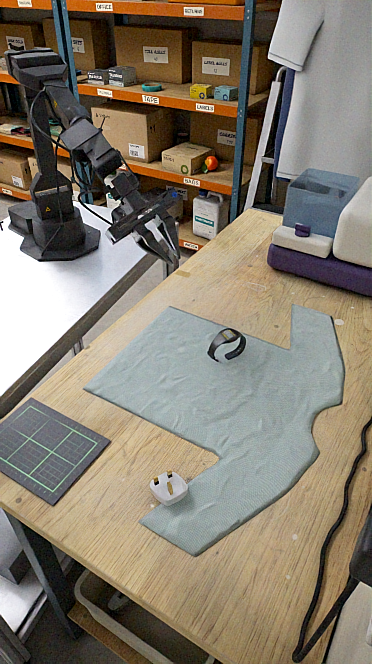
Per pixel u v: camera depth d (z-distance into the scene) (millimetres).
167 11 2001
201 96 2200
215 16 1909
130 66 2563
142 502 644
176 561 580
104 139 786
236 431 739
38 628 1233
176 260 1370
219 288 1066
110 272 1092
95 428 746
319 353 886
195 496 649
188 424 750
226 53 2234
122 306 2390
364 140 1443
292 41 1396
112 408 779
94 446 714
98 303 1005
